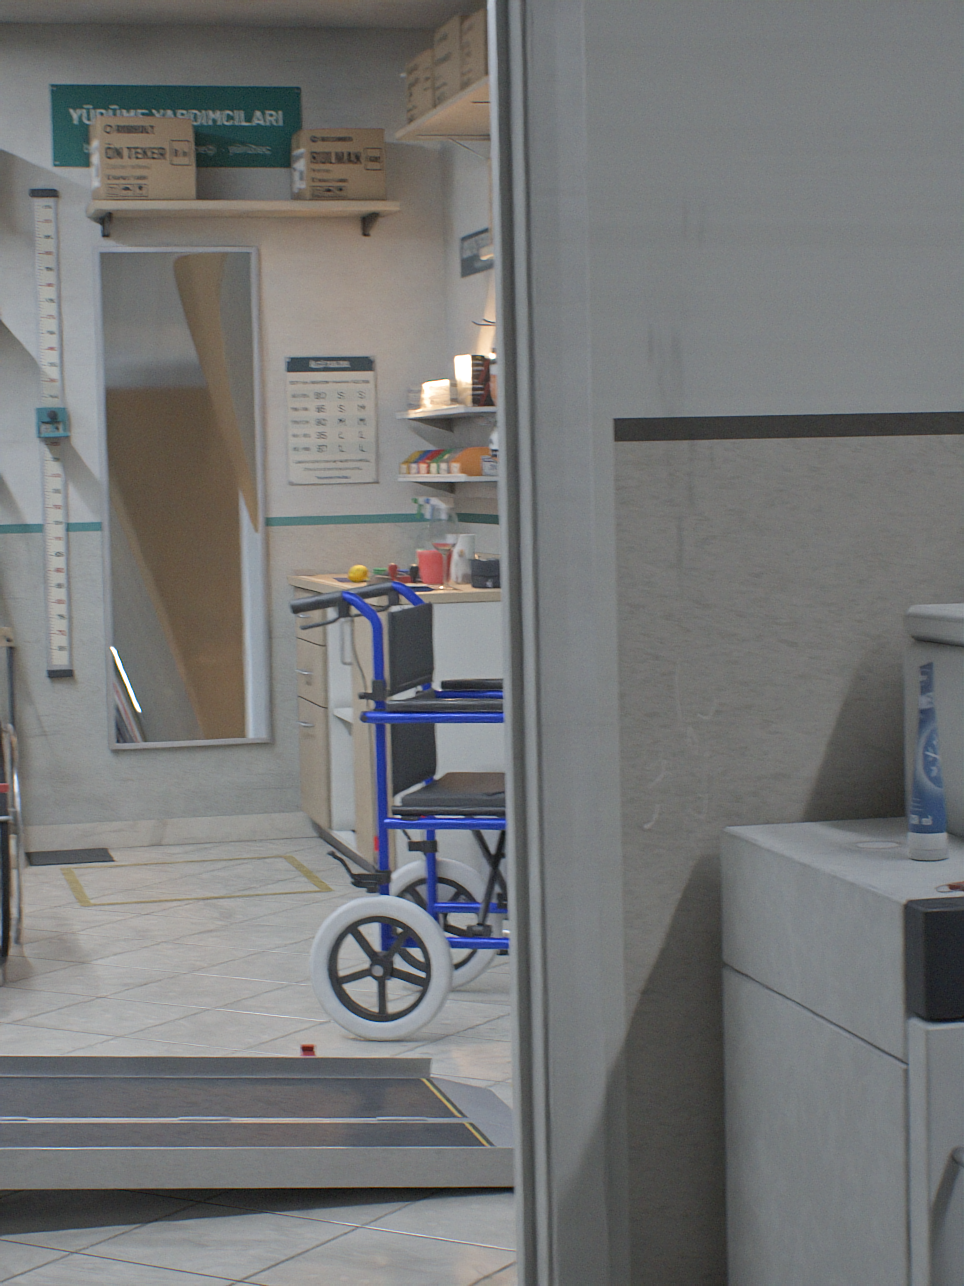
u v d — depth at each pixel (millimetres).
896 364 2542
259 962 6546
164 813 8635
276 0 8095
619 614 2493
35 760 8529
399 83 8673
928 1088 2028
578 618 2470
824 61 2508
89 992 6216
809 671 2540
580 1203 2503
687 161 2483
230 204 8296
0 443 8445
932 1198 2032
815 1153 2270
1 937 6529
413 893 6128
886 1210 2116
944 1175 2033
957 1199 2037
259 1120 4673
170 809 8639
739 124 2492
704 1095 2540
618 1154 2524
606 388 2477
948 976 2024
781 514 2524
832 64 2510
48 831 8552
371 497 8732
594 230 2466
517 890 2532
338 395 8678
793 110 2504
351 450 8699
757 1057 2409
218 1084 4935
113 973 6447
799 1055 2300
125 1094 4810
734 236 2497
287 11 8294
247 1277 3996
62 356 8474
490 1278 3959
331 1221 4280
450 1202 4373
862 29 2515
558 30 2433
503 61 2481
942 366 2553
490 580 7400
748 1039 2432
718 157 2489
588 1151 2502
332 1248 4131
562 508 2460
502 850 5821
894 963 2079
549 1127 2507
